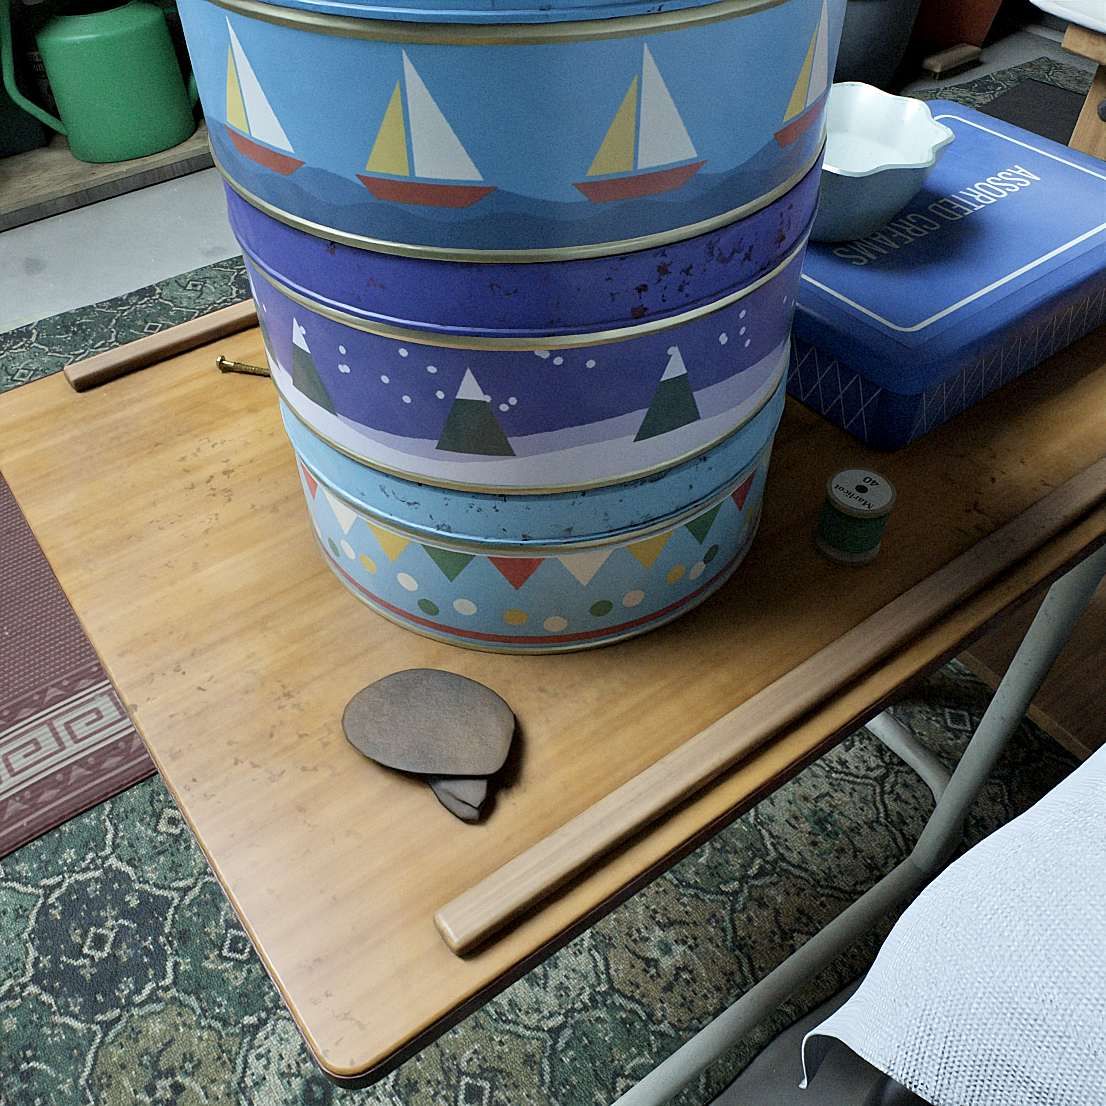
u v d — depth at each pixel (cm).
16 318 173.2
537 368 30.8
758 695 38.2
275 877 34.2
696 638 41.2
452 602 39.2
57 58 188.7
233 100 28.3
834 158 55.3
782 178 30.4
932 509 46.4
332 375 33.4
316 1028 30.8
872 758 110.0
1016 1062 13.7
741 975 93.9
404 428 33.4
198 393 53.0
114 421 51.4
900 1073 14.3
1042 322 49.7
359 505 37.5
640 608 40.1
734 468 37.9
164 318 171.2
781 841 103.3
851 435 50.1
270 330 35.4
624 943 96.2
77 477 48.5
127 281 181.0
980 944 14.4
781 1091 87.5
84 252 188.4
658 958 95.1
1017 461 48.6
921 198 55.6
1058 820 14.9
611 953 95.5
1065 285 49.4
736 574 43.7
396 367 31.6
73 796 107.1
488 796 36.3
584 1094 86.9
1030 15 266.4
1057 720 94.7
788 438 49.9
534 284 28.6
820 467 48.4
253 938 32.8
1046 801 15.8
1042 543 44.4
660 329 30.7
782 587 43.1
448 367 31.0
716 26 25.0
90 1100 86.7
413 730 37.4
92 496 47.5
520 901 32.7
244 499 47.3
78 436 50.6
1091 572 62.5
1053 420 50.8
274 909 33.4
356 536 39.5
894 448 48.8
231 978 94.1
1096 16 62.3
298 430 38.5
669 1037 90.1
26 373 160.8
